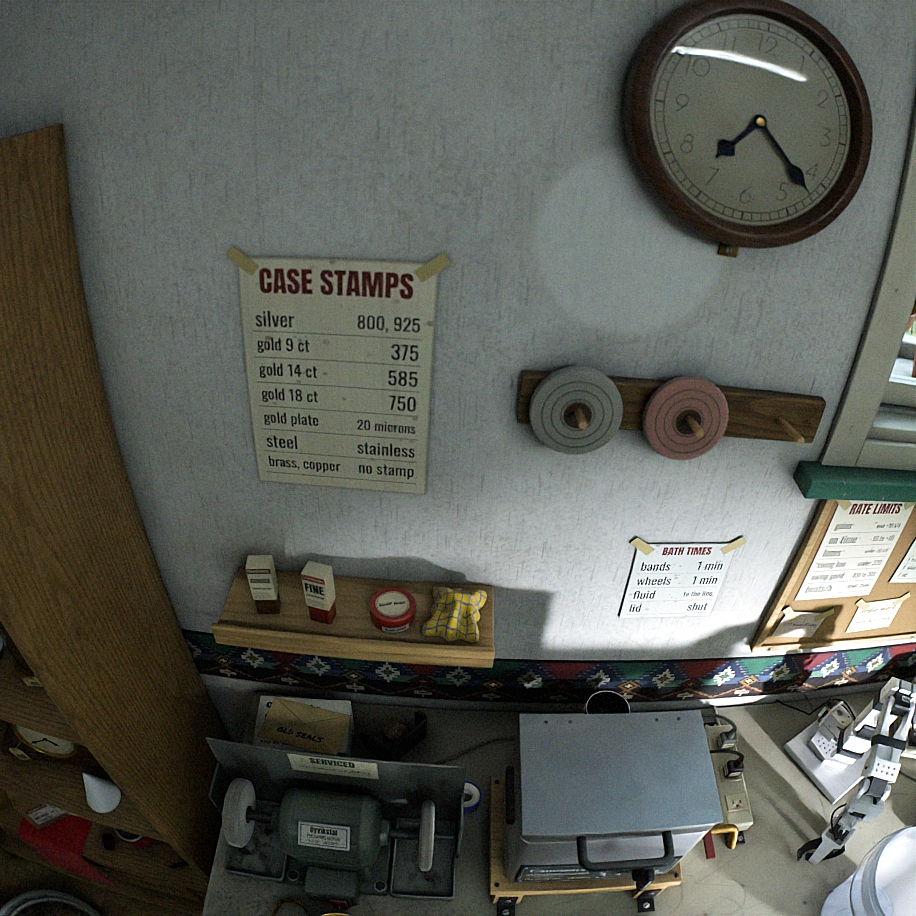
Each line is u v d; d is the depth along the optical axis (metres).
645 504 0.792
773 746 0.983
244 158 0.556
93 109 0.512
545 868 0.672
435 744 0.997
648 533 0.820
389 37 0.490
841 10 0.433
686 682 1.019
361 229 0.602
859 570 0.848
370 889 0.760
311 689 1.048
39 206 0.507
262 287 0.634
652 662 0.983
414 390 0.703
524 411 0.698
